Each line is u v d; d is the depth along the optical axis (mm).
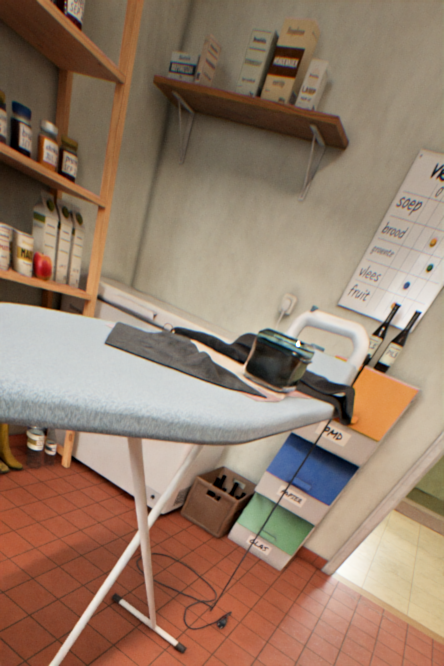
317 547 2160
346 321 848
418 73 1242
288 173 1531
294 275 1667
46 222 1358
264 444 2074
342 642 1735
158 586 1620
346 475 1681
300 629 1708
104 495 2066
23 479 1928
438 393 1566
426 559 2883
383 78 1288
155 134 1683
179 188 1771
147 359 452
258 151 1554
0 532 1561
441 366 1524
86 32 1286
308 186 1510
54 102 1337
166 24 1453
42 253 1390
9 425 2050
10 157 1095
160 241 1920
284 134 1488
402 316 1517
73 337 418
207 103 1495
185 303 1984
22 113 1109
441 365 1523
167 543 1900
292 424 518
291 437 1753
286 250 1645
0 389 247
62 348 363
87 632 1308
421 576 2605
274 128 1471
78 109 1404
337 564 2126
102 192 1386
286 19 1280
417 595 2358
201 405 367
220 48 1408
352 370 858
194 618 1538
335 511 2014
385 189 1398
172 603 1565
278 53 1325
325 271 1601
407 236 1412
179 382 415
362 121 1357
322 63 1269
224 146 1609
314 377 804
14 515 1678
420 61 1230
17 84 1233
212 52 1403
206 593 1690
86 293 1578
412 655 1835
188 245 1855
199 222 1785
